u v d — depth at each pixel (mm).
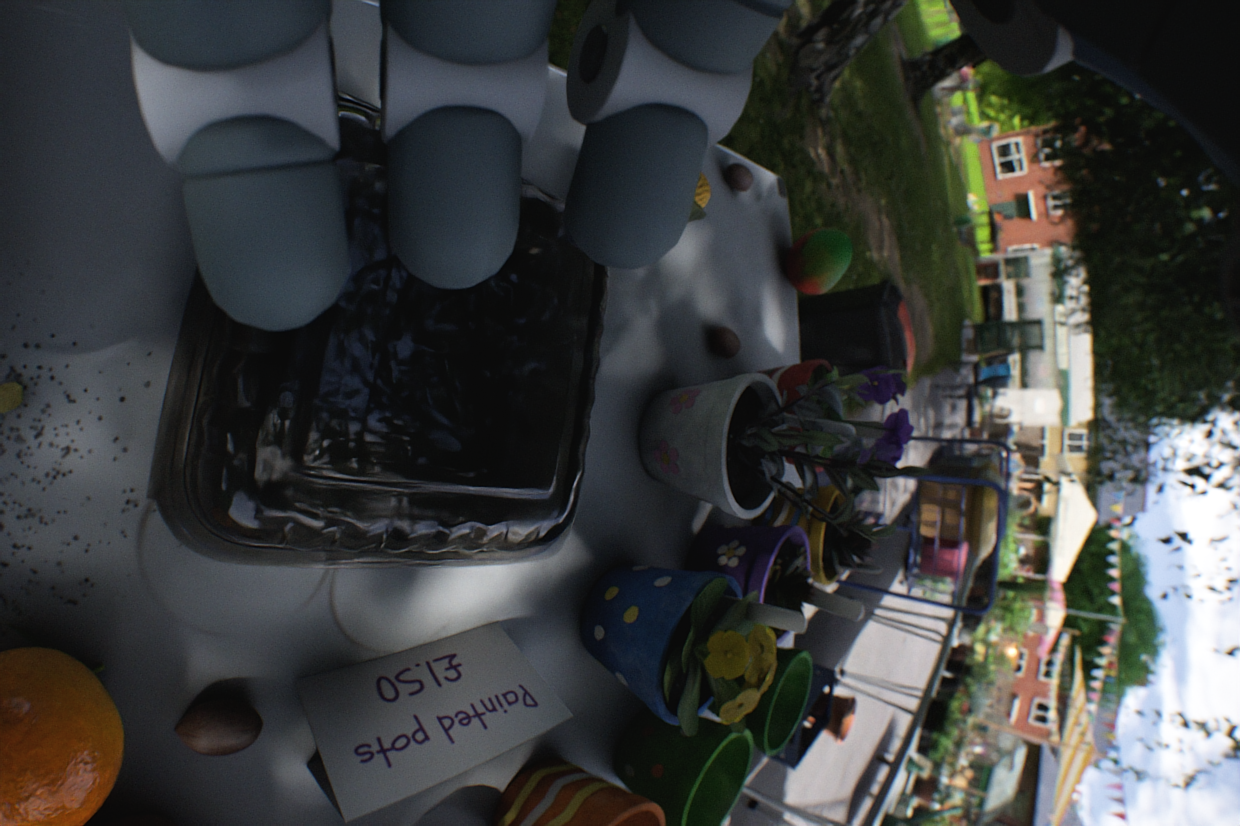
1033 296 10863
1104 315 4484
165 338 198
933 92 7760
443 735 210
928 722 1588
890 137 4227
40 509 160
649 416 384
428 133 73
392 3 61
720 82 72
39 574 157
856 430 423
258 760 202
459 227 78
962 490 1473
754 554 373
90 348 178
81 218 176
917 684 5156
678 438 348
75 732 118
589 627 330
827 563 458
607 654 310
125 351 187
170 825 161
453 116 72
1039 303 10731
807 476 276
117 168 185
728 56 66
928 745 1523
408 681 237
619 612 313
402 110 71
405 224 79
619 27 68
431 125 72
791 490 296
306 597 228
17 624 148
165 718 179
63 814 104
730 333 441
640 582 326
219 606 202
